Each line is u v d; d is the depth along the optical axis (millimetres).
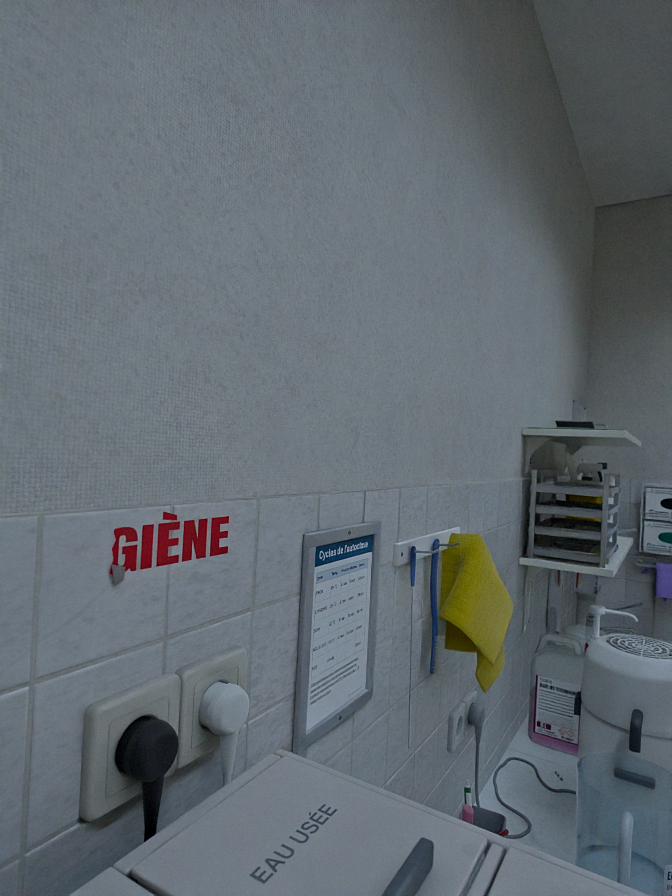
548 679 1452
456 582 940
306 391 615
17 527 343
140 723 411
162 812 453
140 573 423
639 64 1582
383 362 772
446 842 388
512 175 1295
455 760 1094
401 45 779
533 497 1471
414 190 836
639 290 2374
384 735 807
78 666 383
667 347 2314
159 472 445
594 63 1587
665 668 1072
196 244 468
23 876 356
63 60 363
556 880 358
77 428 382
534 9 1406
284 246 571
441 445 976
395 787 848
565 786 1294
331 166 640
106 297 397
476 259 1097
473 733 1189
